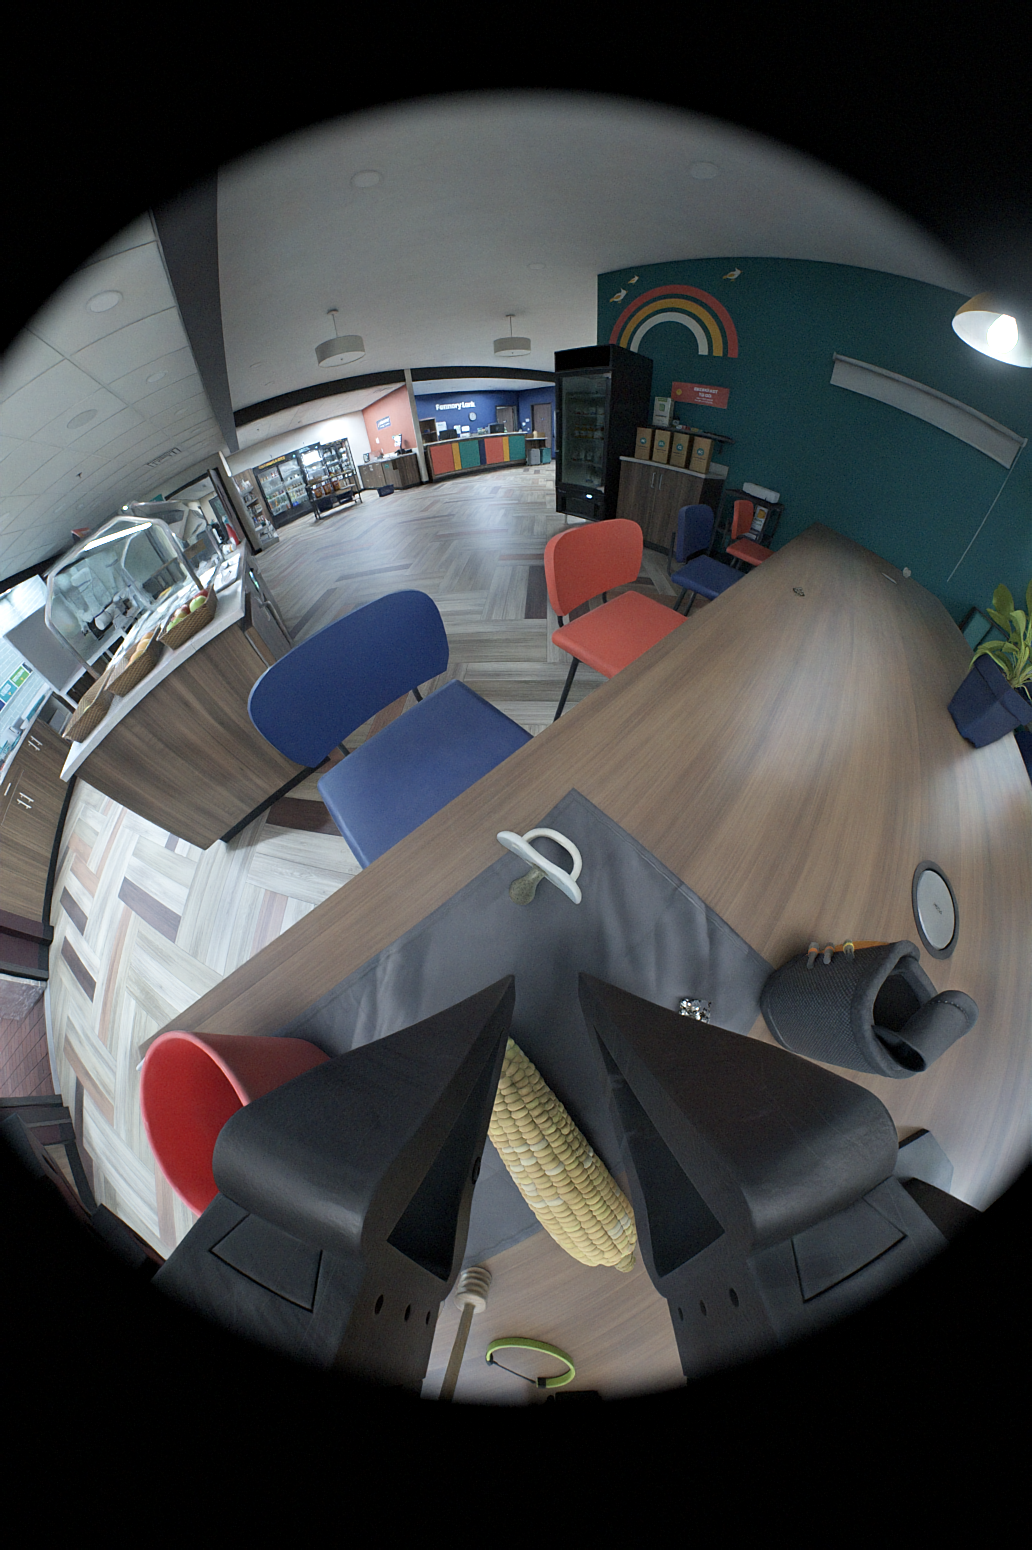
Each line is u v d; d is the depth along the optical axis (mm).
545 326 2371
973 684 207
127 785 600
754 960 153
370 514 4672
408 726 635
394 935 181
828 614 415
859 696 289
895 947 73
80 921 682
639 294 1032
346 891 198
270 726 429
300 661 444
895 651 363
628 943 173
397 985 161
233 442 2373
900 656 354
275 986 151
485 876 204
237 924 913
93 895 815
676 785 236
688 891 188
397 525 3789
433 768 573
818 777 229
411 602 528
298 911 976
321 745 529
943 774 206
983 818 156
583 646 760
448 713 649
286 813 1228
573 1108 113
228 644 729
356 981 160
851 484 1201
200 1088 61
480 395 6584
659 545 2645
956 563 799
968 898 117
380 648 544
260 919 940
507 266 918
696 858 202
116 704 506
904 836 178
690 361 1368
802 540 740
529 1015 151
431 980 164
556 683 1607
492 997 61
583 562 733
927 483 685
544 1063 132
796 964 134
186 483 2633
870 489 1098
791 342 712
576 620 830
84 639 1752
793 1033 101
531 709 1511
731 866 195
